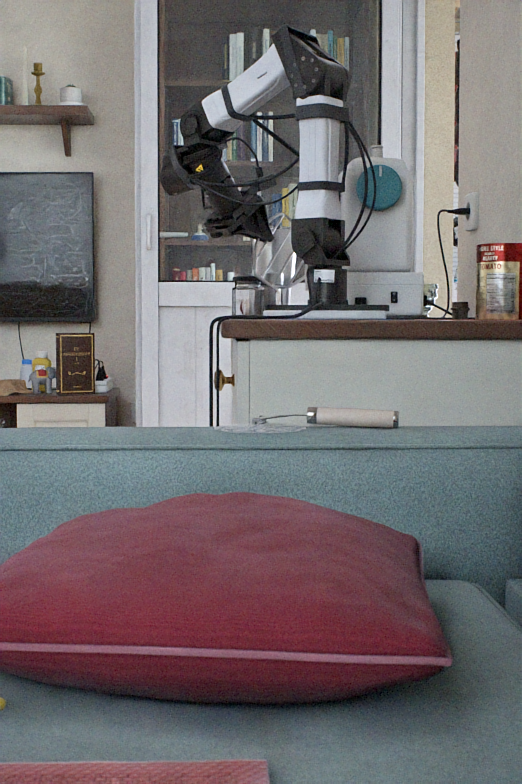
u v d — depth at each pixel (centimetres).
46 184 376.9
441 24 323.7
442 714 79.0
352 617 75.9
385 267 180.5
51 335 390.5
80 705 79.6
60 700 80.5
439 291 330.4
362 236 179.7
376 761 70.5
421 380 141.8
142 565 82.6
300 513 98.3
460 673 88.4
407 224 180.0
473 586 121.2
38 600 78.8
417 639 74.3
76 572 81.7
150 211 312.5
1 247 378.0
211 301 316.3
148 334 315.3
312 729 77.3
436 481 124.9
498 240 204.7
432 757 70.5
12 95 375.7
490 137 210.1
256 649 75.6
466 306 149.7
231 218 178.1
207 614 77.2
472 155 225.1
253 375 140.7
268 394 141.0
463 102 232.8
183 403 319.4
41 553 87.0
